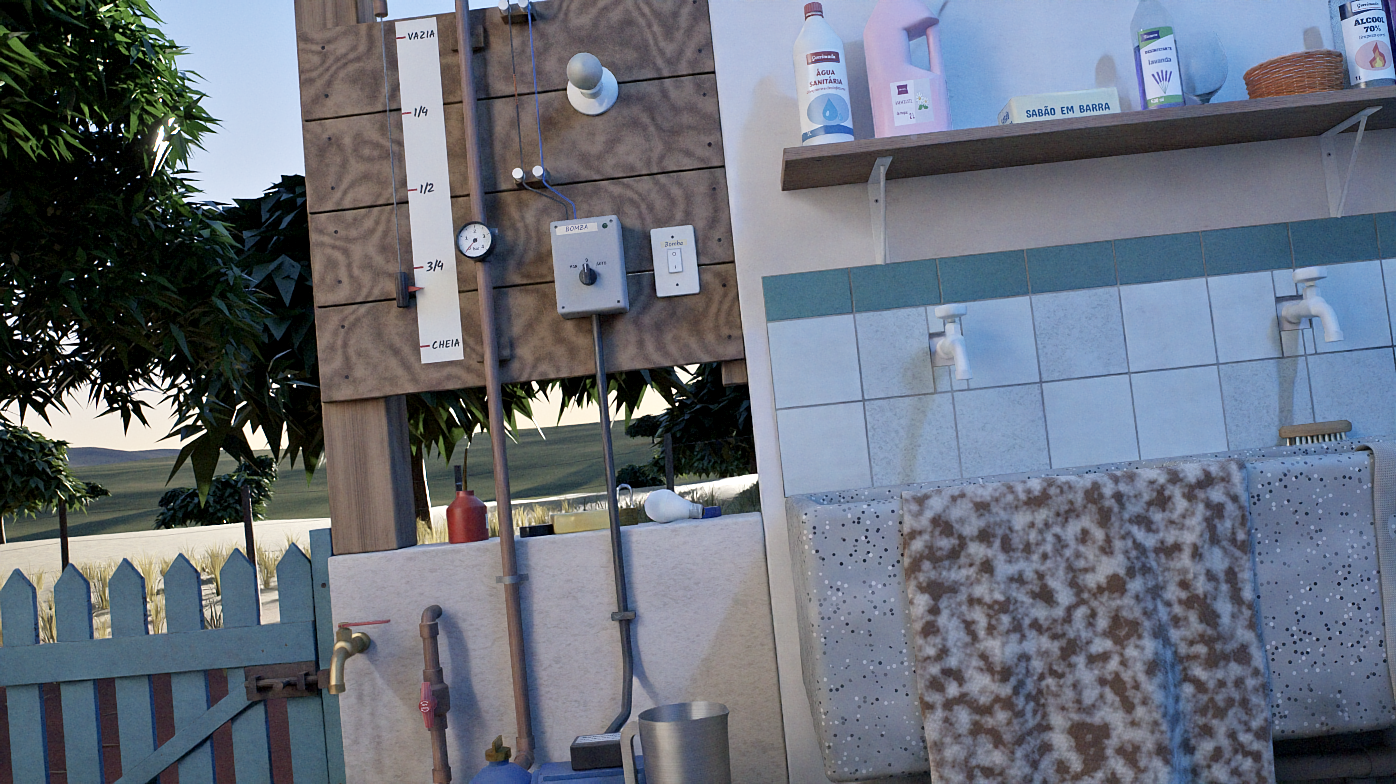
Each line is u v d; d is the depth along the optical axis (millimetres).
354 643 1838
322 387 1951
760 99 1935
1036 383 1871
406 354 1946
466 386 1938
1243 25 1900
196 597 1975
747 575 1884
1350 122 1793
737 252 1921
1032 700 1258
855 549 1285
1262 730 1245
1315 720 1245
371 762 1896
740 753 1865
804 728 1863
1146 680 1236
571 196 1949
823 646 1280
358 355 1951
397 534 1953
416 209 1962
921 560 1272
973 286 1886
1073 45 1913
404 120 1973
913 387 1880
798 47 1810
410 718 1898
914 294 1890
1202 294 1865
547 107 1962
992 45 1920
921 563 1272
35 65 8202
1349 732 1248
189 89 10795
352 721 1902
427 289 1952
